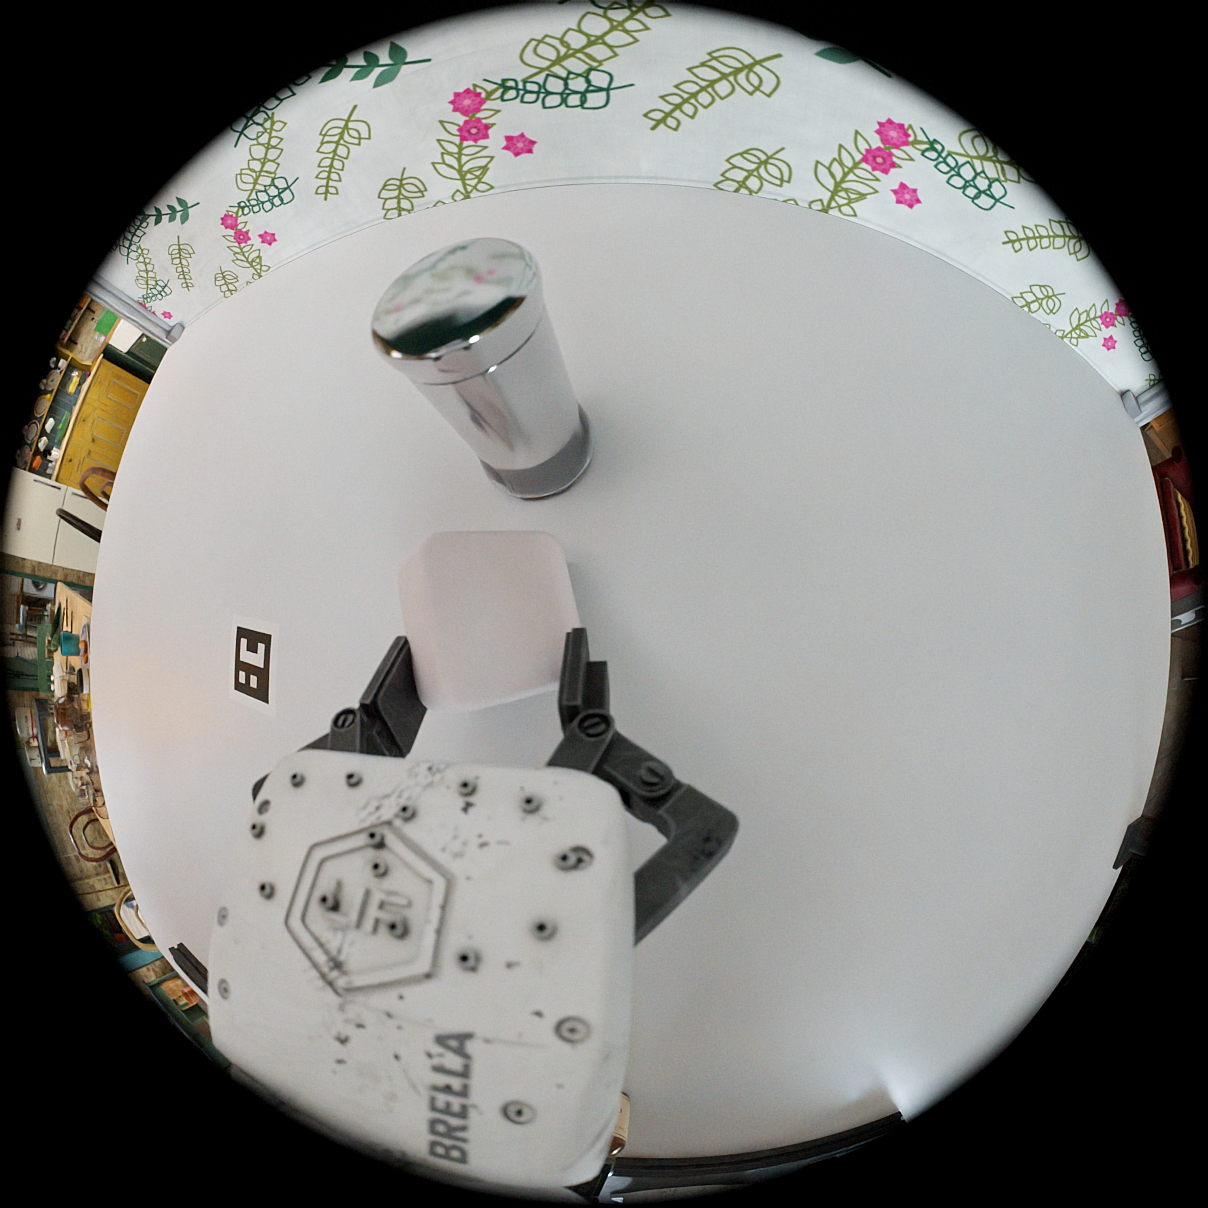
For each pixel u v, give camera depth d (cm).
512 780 8.5
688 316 22.5
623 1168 11.8
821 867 18.3
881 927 17.0
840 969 16.9
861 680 19.3
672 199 24.2
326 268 28.4
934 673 18.7
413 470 23.3
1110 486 16.7
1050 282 13.0
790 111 12.4
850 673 19.4
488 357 10.7
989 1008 11.9
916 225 18.8
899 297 21.1
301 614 23.3
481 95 13.6
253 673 23.5
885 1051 13.9
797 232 22.6
